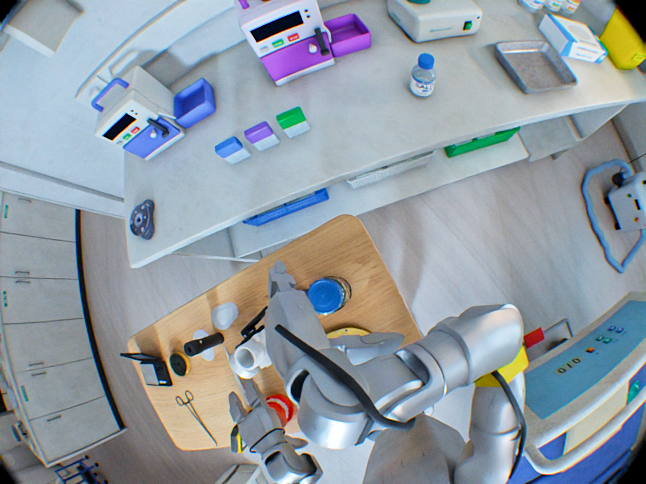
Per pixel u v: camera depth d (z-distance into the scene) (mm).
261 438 357
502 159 912
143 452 1600
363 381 164
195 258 1579
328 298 363
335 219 519
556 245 1068
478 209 1212
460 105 435
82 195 893
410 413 158
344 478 1204
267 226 1129
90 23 298
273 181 510
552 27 325
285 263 535
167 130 521
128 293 1724
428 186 985
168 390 581
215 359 553
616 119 870
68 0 195
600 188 982
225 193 535
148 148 565
